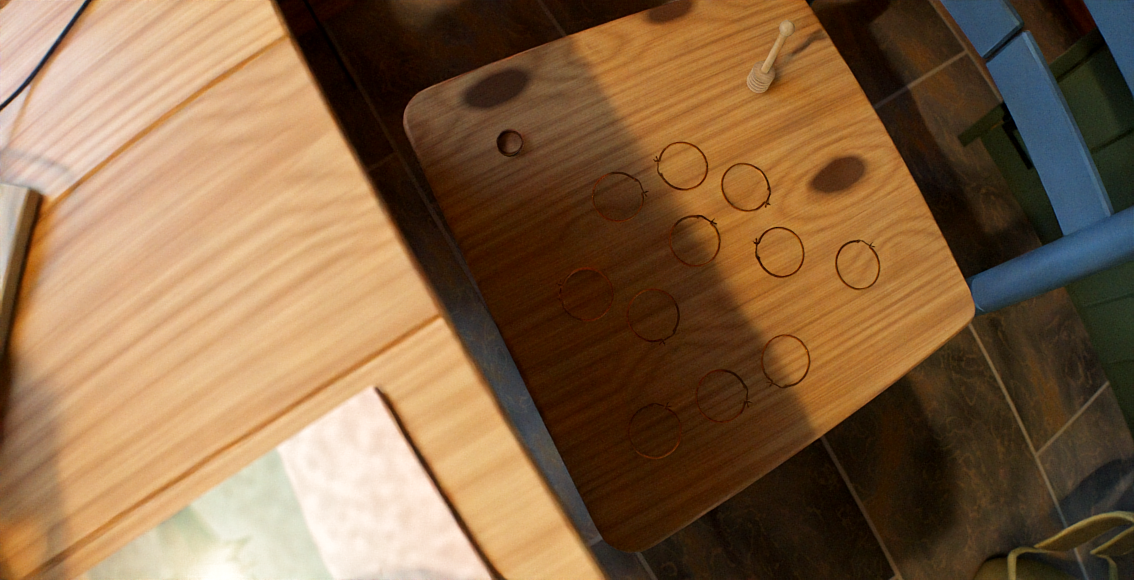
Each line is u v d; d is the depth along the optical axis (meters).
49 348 0.316
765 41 0.660
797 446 0.606
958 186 1.109
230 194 0.327
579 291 0.625
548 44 0.658
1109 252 0.442
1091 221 0.473
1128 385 0.933
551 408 0.611
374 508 0.302
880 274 0.628
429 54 1.135
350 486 0.303
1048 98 0.475
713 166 0.641
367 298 0.320
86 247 0.323
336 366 0.316
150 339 0.317
